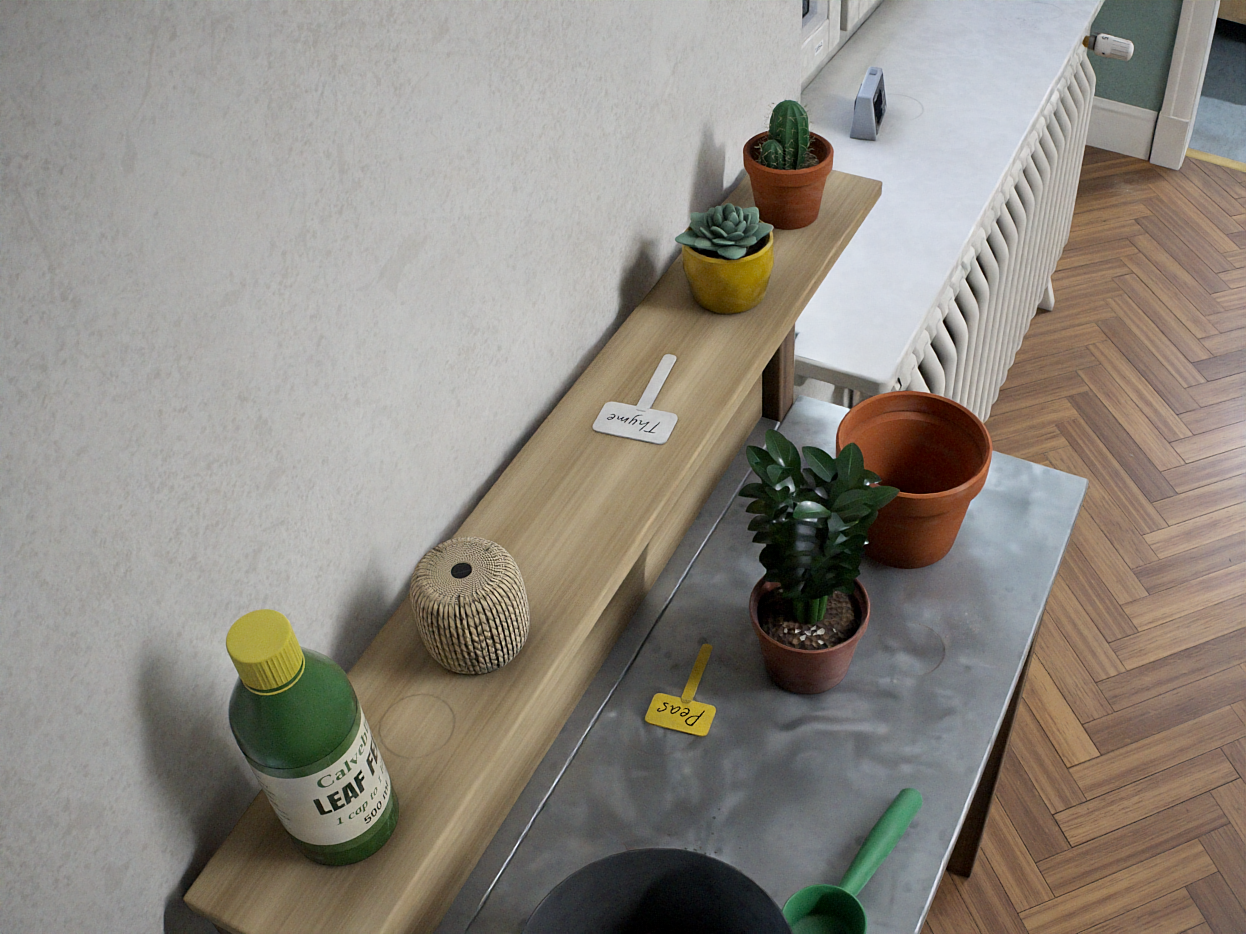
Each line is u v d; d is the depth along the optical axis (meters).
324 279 0.734
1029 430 2.746
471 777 0.807
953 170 1.913
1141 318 3.010
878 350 1.625
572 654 0.888
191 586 0.704
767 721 1.219
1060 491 1.418
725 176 1.263
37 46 0.482
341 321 0.764
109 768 0.676
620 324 1.145
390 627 0.888
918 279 1.726
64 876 0.659
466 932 1.075
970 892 2.033
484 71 0.815
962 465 1.334
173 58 0.561
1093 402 2.807
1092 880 2.042
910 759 1.190
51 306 0.543
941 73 2.127
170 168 0.586
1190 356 2.918
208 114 0.598
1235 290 3.094
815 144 1.188
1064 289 3.081
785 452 1.072
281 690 0.656
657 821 1.148
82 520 0.606
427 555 0.838
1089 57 3.363
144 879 0.731
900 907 1.090
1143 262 3.164
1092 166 3.468
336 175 0.712
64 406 0.571
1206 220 3.302
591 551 0.934
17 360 0.534
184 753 0.740
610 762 1.189
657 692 1.242
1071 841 2.091
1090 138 3.529
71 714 0.635
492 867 1.116
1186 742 2.217
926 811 1.153
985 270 2.085
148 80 0.551
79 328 0.565
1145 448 2.710
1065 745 2.217
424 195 0.801
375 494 0.860
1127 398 2.816
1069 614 2.410
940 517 1.270
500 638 0.834
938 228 1.808
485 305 0.918
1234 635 2.374
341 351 0.773
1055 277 3.114
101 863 0.689
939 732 1.210
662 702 1.231
